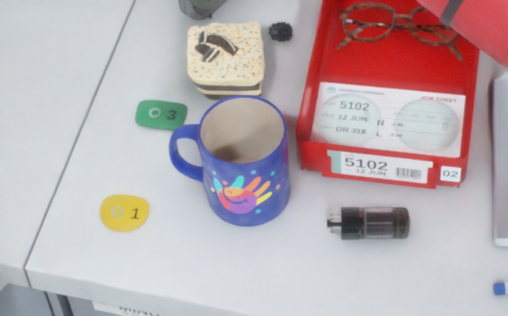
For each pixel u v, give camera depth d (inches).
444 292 47.38
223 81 51.85
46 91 54.05
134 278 48.46
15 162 51.95
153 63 54.63
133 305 49.10
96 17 56.37
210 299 47.75
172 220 49.90
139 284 48.29
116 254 49.13
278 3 56.26
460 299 47.17
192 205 50.26
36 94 53.99
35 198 50.86
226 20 55.83
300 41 54.90
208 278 48.29
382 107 52.18
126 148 52.06
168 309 48.64
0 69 54.92
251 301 47.61
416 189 50.13
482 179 50.24
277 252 48.80
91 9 56.66
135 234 49.61
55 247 49.46
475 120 51.94
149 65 54.57
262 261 48.60
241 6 56.27
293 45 54.79
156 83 53.97
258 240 49.16
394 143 51.09
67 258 49.13
